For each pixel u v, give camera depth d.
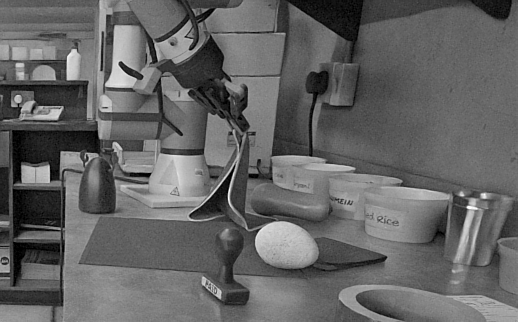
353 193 0.971
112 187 1.024
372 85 1.130
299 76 1.488
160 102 1.077
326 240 0.818
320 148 1.357
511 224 0.754
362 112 1.167
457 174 0.880
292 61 1.536
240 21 1.324
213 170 1.166
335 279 0.679
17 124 2.610
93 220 0.977
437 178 0.927
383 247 0.815
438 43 0.931
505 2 0.777
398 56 1.043
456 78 0.886
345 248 0.784
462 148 0.870
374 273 0.701
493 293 0.633
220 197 1.012
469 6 0.861
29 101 2.920
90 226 0.935
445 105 0.911
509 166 0.777
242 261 0.745
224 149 1.410
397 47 1.047
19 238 2.823
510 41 0.780
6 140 2.638
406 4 1.022
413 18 1.000
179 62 0.823
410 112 1.004
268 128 1.389
